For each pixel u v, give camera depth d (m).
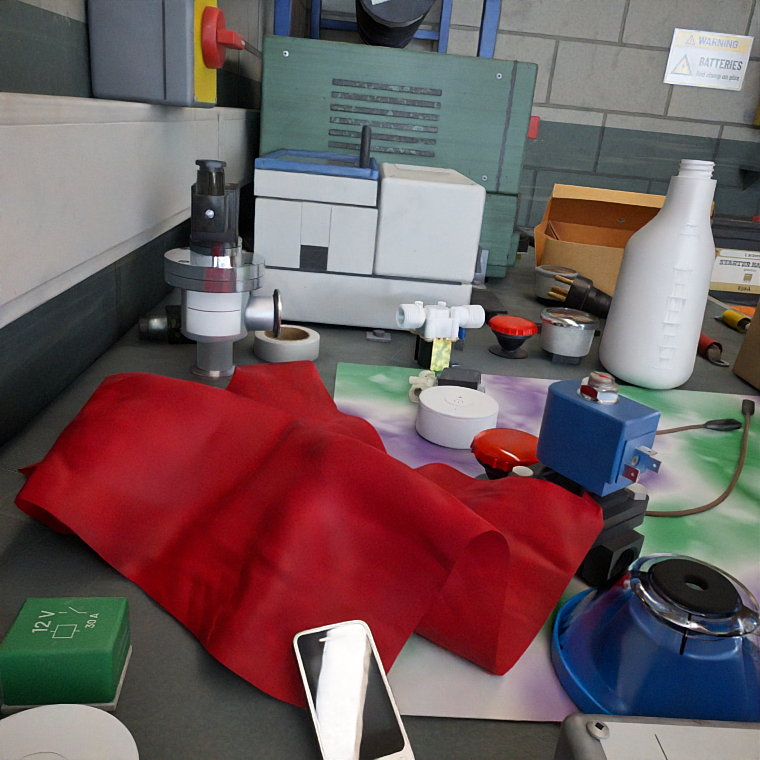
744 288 1.962
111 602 0.241
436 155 0.895
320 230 0.655
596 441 0.313
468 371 0.536
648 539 0.379
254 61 1.234
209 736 0.237
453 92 0.868
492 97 0.871
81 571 0.311
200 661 0.268
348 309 0.683
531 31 2.155
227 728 0.240
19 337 0.427
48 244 0.345
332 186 0.642
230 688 0.257
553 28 2.153
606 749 0.177
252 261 0.520
